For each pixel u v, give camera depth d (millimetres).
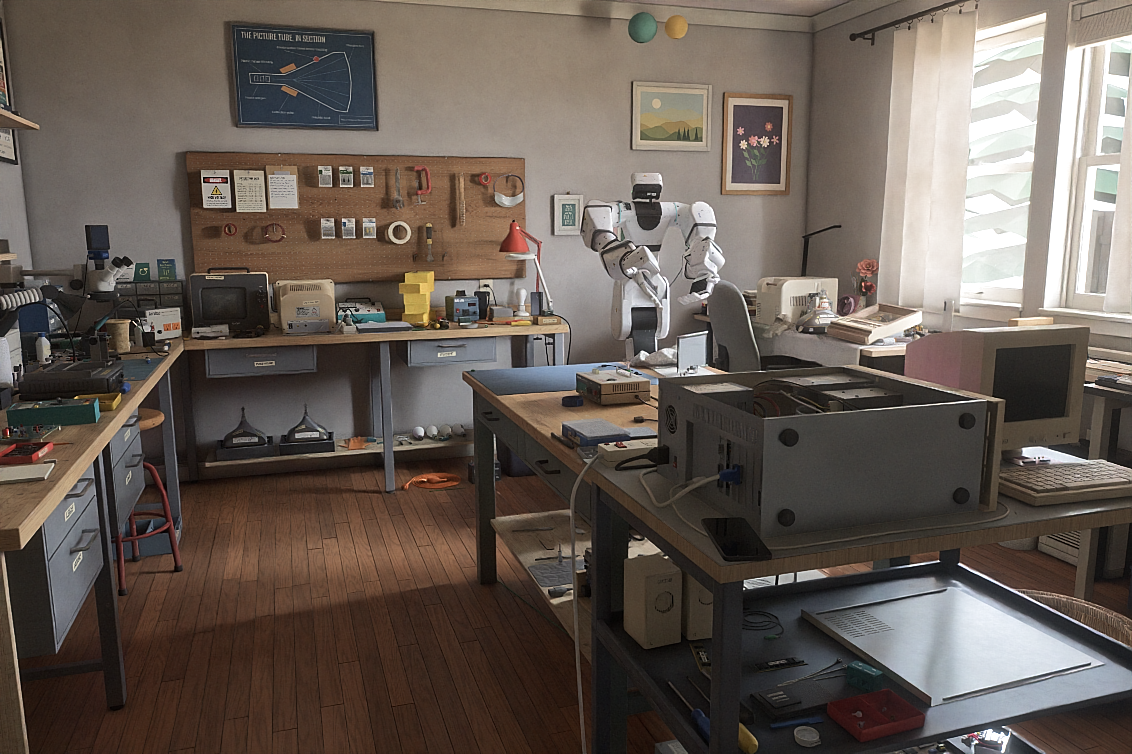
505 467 4343
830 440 1242
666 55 4713
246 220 4162
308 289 3897
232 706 2255
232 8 4018
